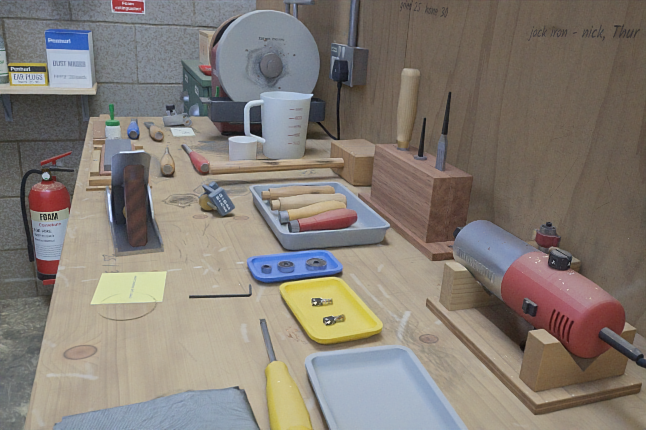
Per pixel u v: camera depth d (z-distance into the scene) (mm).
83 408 464
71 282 665
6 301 2341
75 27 2098
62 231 2179
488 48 859
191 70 1912
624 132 634
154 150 1261
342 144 1143
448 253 786
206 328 588
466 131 927
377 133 1253
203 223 865
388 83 1187
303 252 756
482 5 867
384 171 925
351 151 1092
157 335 571
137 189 739
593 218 684
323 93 1573
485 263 592
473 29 892
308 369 502
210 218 887
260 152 1296
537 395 496
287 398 445
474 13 887
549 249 729
